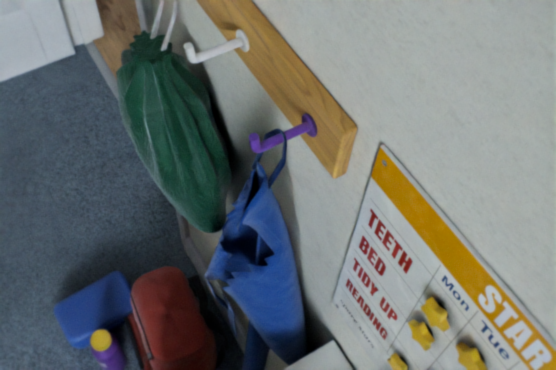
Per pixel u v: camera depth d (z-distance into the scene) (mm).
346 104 564
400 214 548
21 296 1722
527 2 333
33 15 2037
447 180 471
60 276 1761
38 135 2043
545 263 411
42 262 1783
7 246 1807
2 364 1615
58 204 1896
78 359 1630
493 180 422
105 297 1653
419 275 566
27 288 1736
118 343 1526
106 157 2005
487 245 461
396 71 470
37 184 1934
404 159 514
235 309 1567
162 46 790
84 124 2078
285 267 754
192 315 1415
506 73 369
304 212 791
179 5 891
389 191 548
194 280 1420
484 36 372
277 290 787
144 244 1831
